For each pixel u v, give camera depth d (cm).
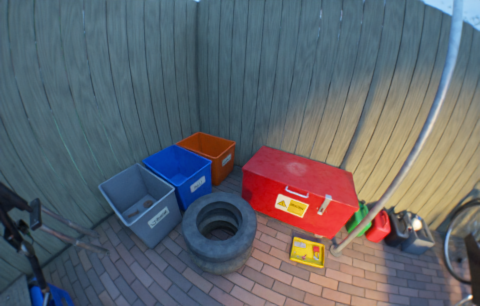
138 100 97.4
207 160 119.4
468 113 41.1
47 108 43.2
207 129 169.8
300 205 92.1
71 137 60.1
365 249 83.1
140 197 114.6
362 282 62.6
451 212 64.7
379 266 69.1
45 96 40.5
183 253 82.2
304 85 101.2
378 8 52.2
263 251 88.6
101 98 71.8
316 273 73.8
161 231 85.1
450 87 45.3
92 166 76.5
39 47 28.4
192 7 102.7
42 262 38.4
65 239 30.7
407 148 78.4
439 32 36.0
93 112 69.6
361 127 92.6
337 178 95.6
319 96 99.4
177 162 147.2
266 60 105.6
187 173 145.5
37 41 26.1
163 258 77.0
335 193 82.4
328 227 88.6
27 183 36.9
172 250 82.7
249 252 73.5
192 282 67.0
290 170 102.0
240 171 166.0
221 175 142.6
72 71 50.0
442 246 62.9
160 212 80.6
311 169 104.3
